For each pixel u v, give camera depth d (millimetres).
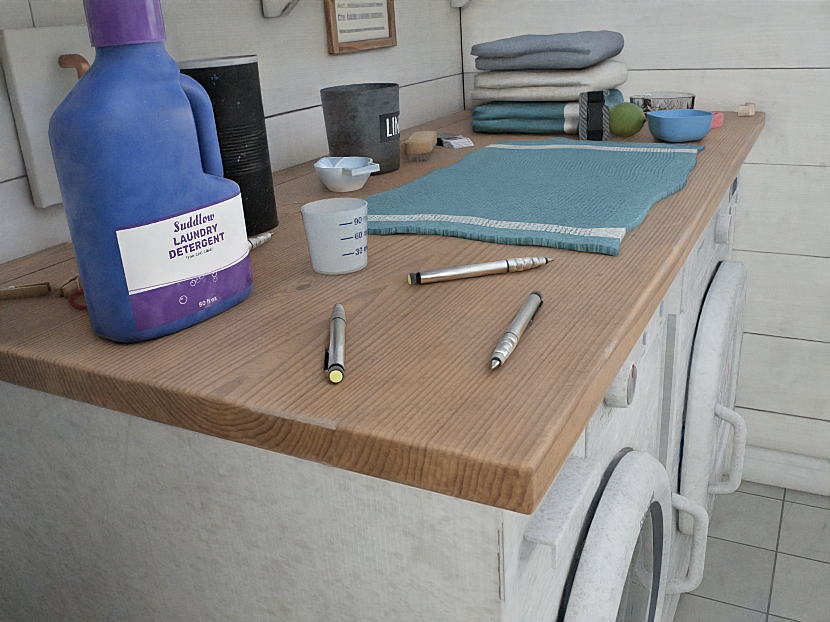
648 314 662
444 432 455
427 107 1740
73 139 550
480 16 1808
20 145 869
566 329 586
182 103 595
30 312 699
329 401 500
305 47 1319
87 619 727
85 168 556
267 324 634
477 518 450
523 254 769
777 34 1535
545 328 590
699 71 1630
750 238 1702
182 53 1073
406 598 504
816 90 1539
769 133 1609
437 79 1768
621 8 1657
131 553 645
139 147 568
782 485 1854
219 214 642
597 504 849
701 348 1165
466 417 470
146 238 588
